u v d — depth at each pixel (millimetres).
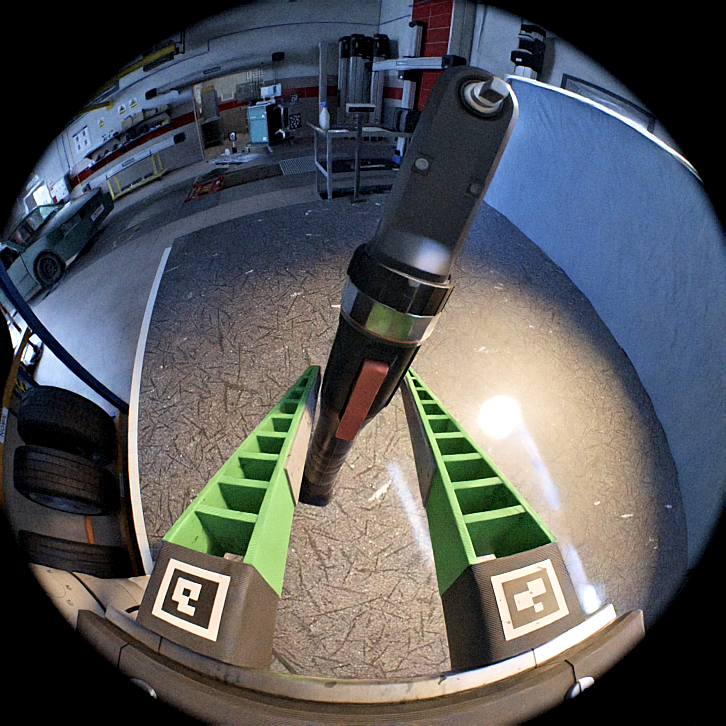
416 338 92
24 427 391
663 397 445
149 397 445
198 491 367
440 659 236
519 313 612
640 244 412
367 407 109
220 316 558
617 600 225
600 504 363
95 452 740
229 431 427
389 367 99
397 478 405
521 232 867
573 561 309
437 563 57
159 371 477
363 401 107
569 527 348
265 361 503
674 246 292
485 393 490
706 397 270
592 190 496
